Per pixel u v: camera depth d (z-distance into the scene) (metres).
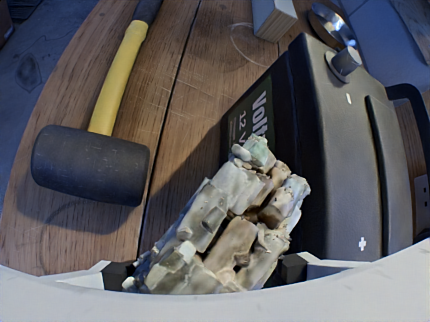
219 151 0.268
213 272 0.066
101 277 0.071
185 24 0.309
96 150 0.164
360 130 0.135
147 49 0.272
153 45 0.277
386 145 0.136
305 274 0.075
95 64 0.240
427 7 0.281
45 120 0.201
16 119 0.907
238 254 0.068
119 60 0.220
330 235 0.100
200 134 0.265
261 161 0.080
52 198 0.185
